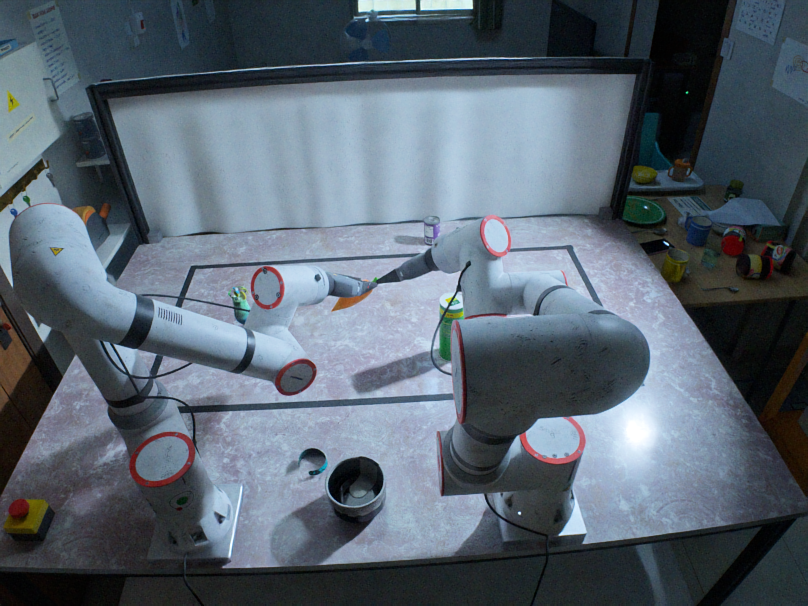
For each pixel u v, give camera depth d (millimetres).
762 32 2126
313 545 1028
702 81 4658
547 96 1713
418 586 1581
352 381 1368
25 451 1200
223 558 991
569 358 559
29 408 1576
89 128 1867
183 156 1773
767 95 2156
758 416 2307
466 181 1899
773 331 2466
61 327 682
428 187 1893
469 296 974
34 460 1181
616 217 1963
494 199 1938
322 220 1941
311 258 1804
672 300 1587
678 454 1163
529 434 948
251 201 1885
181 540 974
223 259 1814
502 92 1700
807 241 2145
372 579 1601
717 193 2415
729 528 1034
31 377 1599
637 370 576
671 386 1321
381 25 4233
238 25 4166
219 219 1916
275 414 1288
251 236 1924
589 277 1686
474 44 4383
